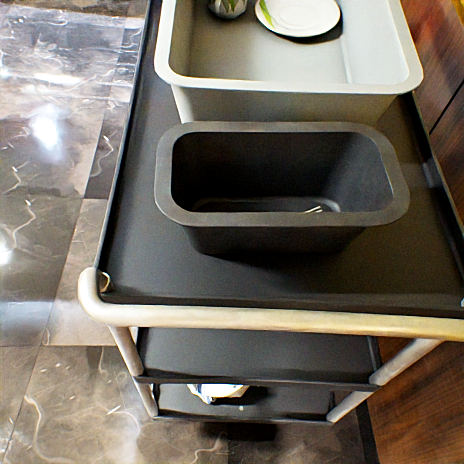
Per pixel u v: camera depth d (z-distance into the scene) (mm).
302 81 794
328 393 1167
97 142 1878
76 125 1930
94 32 2334
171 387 1154
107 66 2183
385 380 789
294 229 504
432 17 949
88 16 2411
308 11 911
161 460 1194
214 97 610
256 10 886
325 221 465
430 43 945
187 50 779
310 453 1223
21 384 1292
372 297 549
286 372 840
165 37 630
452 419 811
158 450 1207
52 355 1340
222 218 461
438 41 914
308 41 866
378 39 718
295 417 1129
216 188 611
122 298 514
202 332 877
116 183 610
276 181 607
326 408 1146
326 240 537
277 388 1166
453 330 436
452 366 807
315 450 1228
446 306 523
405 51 634
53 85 2072
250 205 621
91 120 1955
